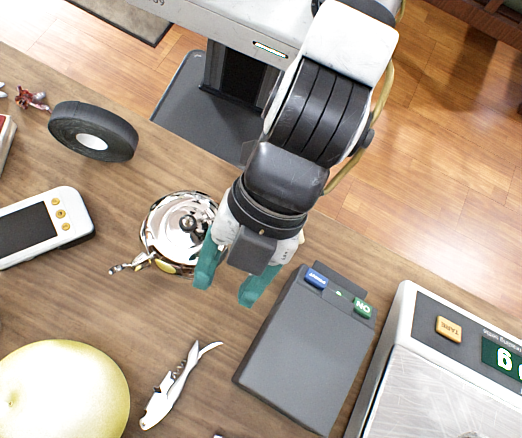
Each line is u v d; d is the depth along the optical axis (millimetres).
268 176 335
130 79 1573
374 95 1729
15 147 637
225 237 379
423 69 1815
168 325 590
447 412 520
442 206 1611
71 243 589
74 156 647
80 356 448
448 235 1575
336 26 296
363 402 559
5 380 430
